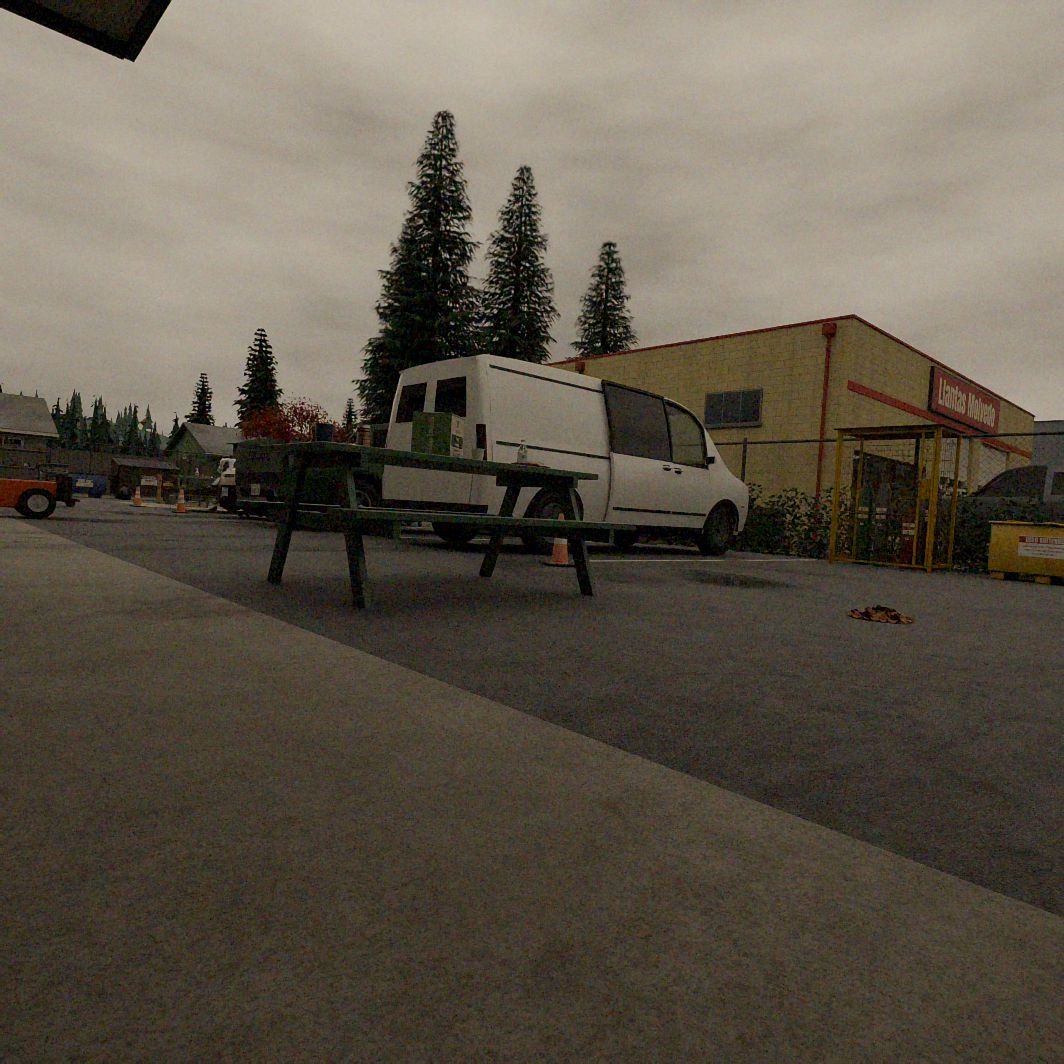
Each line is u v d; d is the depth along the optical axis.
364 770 1.229
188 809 1.037
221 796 1.088
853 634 3.199
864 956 0.781
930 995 0.722
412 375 7.879
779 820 1.128
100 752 1.236
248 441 10.107
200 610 2.755
